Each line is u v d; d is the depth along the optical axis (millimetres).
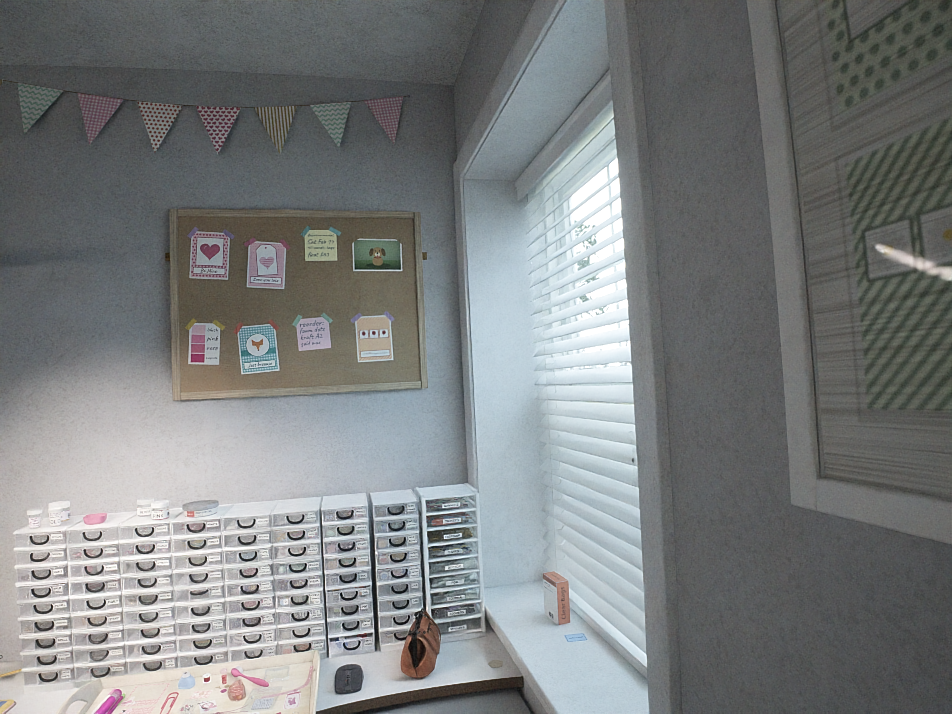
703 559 617
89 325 1522
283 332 1639
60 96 1533
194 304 1584
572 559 1488
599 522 1335
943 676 352
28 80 1514
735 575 564
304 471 1640
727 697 578
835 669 441
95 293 1531
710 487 602
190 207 1605
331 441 1663
